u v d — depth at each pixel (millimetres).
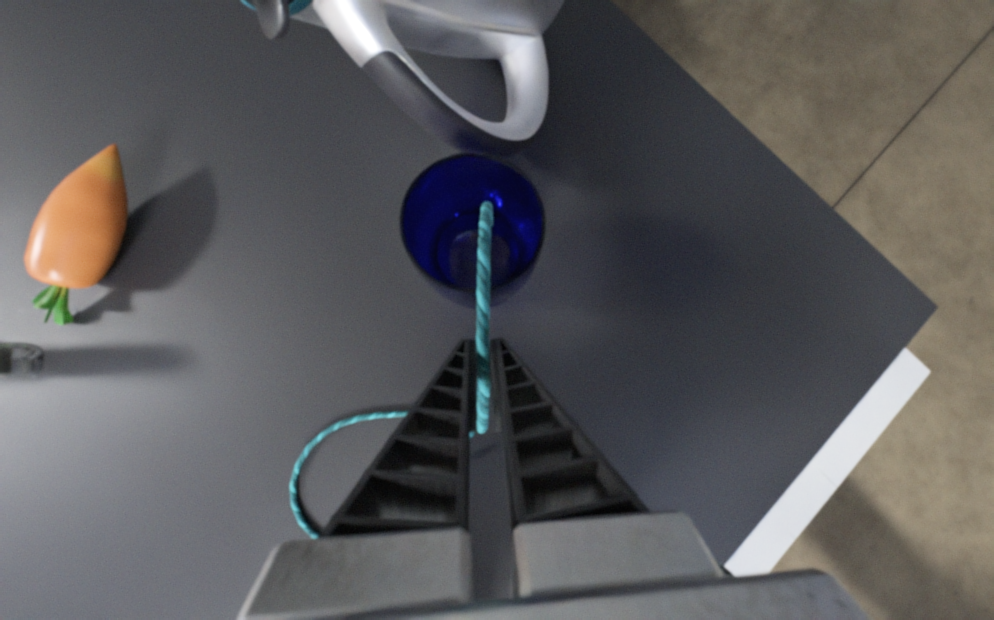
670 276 303
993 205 1329
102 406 269
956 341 1258
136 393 272
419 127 308
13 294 276
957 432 1218
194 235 288
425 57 316
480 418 127
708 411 291
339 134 304
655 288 301
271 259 289
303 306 286
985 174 1343
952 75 1388
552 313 295
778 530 286
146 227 287
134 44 305
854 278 311
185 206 290
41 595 253
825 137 1329
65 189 246
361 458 274
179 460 268
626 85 323
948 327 1262
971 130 1363
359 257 292
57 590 254
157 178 292
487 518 273
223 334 280
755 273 307
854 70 1369
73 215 247
